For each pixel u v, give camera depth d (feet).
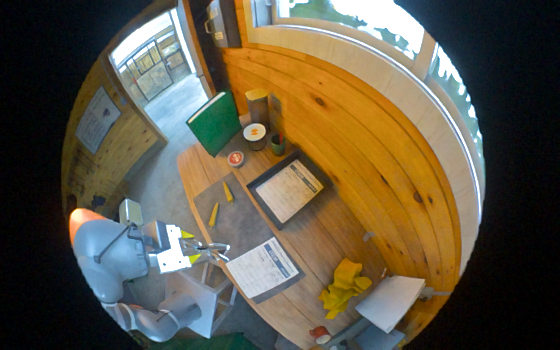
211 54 2.873
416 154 0.605
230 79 3.058
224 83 3.728
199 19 1.477
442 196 0.411
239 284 1.534
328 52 0.705
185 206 4.542
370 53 0.438
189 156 2.476
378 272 1.404
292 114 1.908
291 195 2.045
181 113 7.093
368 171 1.240
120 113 2.559
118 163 3.901
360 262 1.548
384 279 1.288
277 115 2.315
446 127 0.221
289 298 1.422
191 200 2.090
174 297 1.251
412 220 0.827
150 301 2.400
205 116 1.707
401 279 0.928
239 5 0.672
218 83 4.364
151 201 4.645
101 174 2.926
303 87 1.340
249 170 2.272
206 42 2.455
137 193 4.841
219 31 1.215
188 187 2.192
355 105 0.938
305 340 0.973
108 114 1.922
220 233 1.863
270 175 2.201
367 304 1.045
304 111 1.630
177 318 0.820
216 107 1.786
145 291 2.622
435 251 0.450
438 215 0.465
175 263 0.555
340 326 1.034
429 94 0.257
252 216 1.962
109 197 4.076
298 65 1.135
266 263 1.672
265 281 1.556
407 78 0.335
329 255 1.663
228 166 2.323
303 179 2.141
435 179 0.471
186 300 1.340
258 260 1.693
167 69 8.291
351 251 1.647
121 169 4.277
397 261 1.181
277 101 2.011
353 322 1.083
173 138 6.130
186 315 1.039
